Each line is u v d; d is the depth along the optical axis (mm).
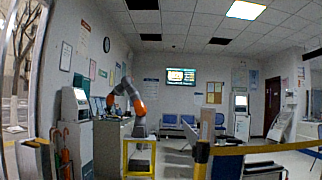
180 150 4372
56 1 1581
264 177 1096
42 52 1564
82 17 2250
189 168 3082
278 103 4985
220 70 5940
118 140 2527
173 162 3424
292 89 3842
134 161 2435
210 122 1520
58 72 1831
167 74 5963
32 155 1091
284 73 4466
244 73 5881
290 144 847
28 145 1136
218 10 2895
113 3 2840
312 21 2358
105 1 2752
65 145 1672
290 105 4129
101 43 3116
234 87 5885
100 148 2537
